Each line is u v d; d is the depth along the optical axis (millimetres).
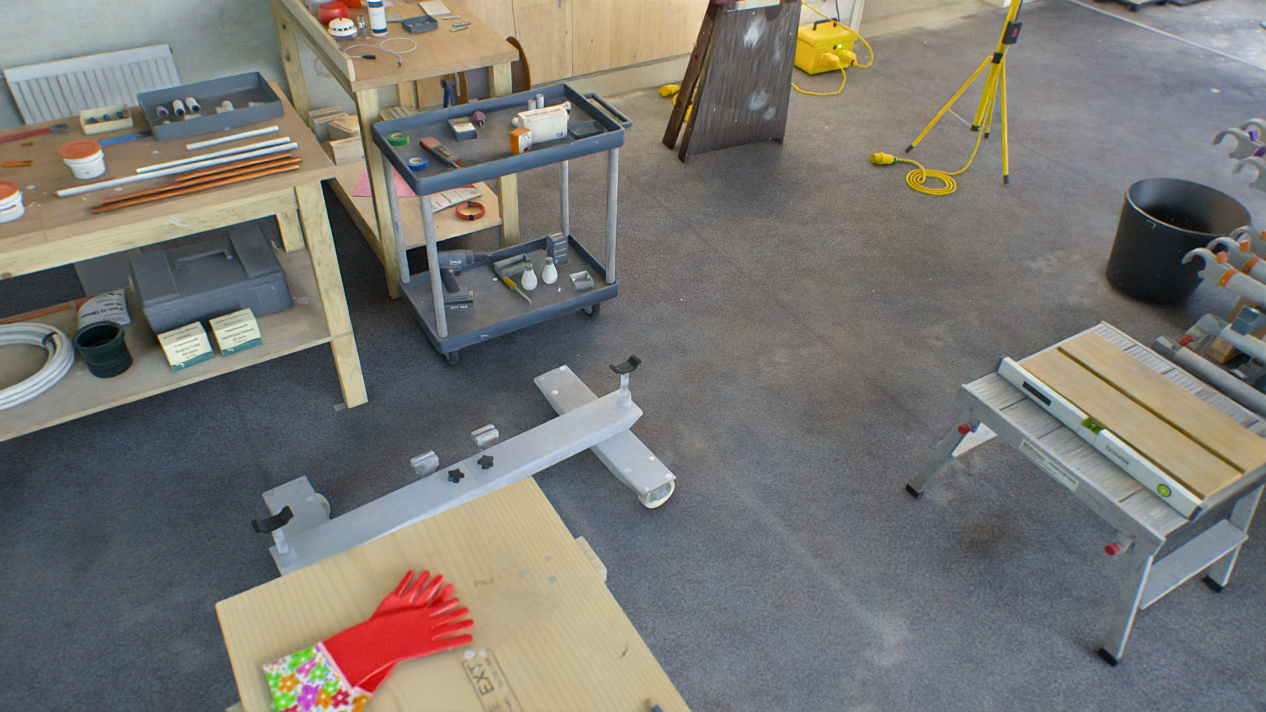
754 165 4331
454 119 2870
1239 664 2305
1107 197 4167
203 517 2590
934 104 4924
